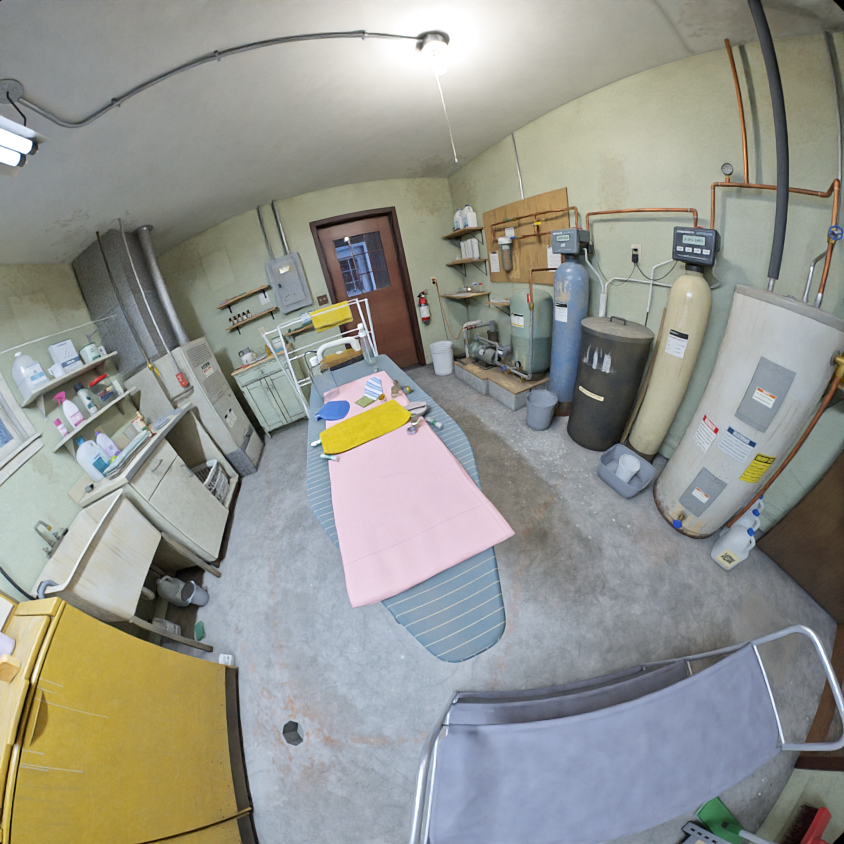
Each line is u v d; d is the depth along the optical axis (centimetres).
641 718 13.1
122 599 39.3
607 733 14.0
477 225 207.0
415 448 49.8
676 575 62.0
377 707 54.3
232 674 57.2
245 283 190.6
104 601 31.0
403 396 70.2
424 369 310.6
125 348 98.9
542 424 166.1
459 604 24.1
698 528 66.6
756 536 47.3
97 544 39.1
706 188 33.6
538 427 169.1
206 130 41.8
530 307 146.1
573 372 155.3
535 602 80.2
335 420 66.1
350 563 30.7
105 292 72.8
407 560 30.0
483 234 206.8
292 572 111.1
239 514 152.9
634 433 116.1
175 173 56.4
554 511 115.0
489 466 153.8
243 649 71.9
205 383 149.5
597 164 75.2
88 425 70.7
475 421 197.4
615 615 62.7
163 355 120.0
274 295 210.1
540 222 131.0
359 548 32.7
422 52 33.4
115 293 74.5
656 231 71.1
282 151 89.2
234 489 172.6
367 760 35.5
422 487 40.8
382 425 59.0
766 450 34.1
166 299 117.5
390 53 32.8
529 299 157.6
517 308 168.6
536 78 43.5
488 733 21.3
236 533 137.4
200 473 161.6
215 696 40.9
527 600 82.0
